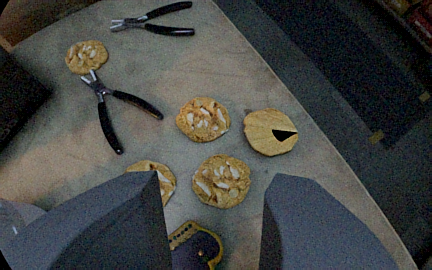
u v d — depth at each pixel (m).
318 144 0.272
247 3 1.635
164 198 0.236
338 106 1.339
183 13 0.344
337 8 1.660
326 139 0.275
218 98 0.290
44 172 0.248
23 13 0.285
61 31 0.328
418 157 1.236
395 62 1.493
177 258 0.215
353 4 1.697
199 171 0.247
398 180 1.183
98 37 0.323
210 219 0.237
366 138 1.269
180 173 0.254
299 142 0.272
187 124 0.265
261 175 0.256
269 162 0.262
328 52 1.487
